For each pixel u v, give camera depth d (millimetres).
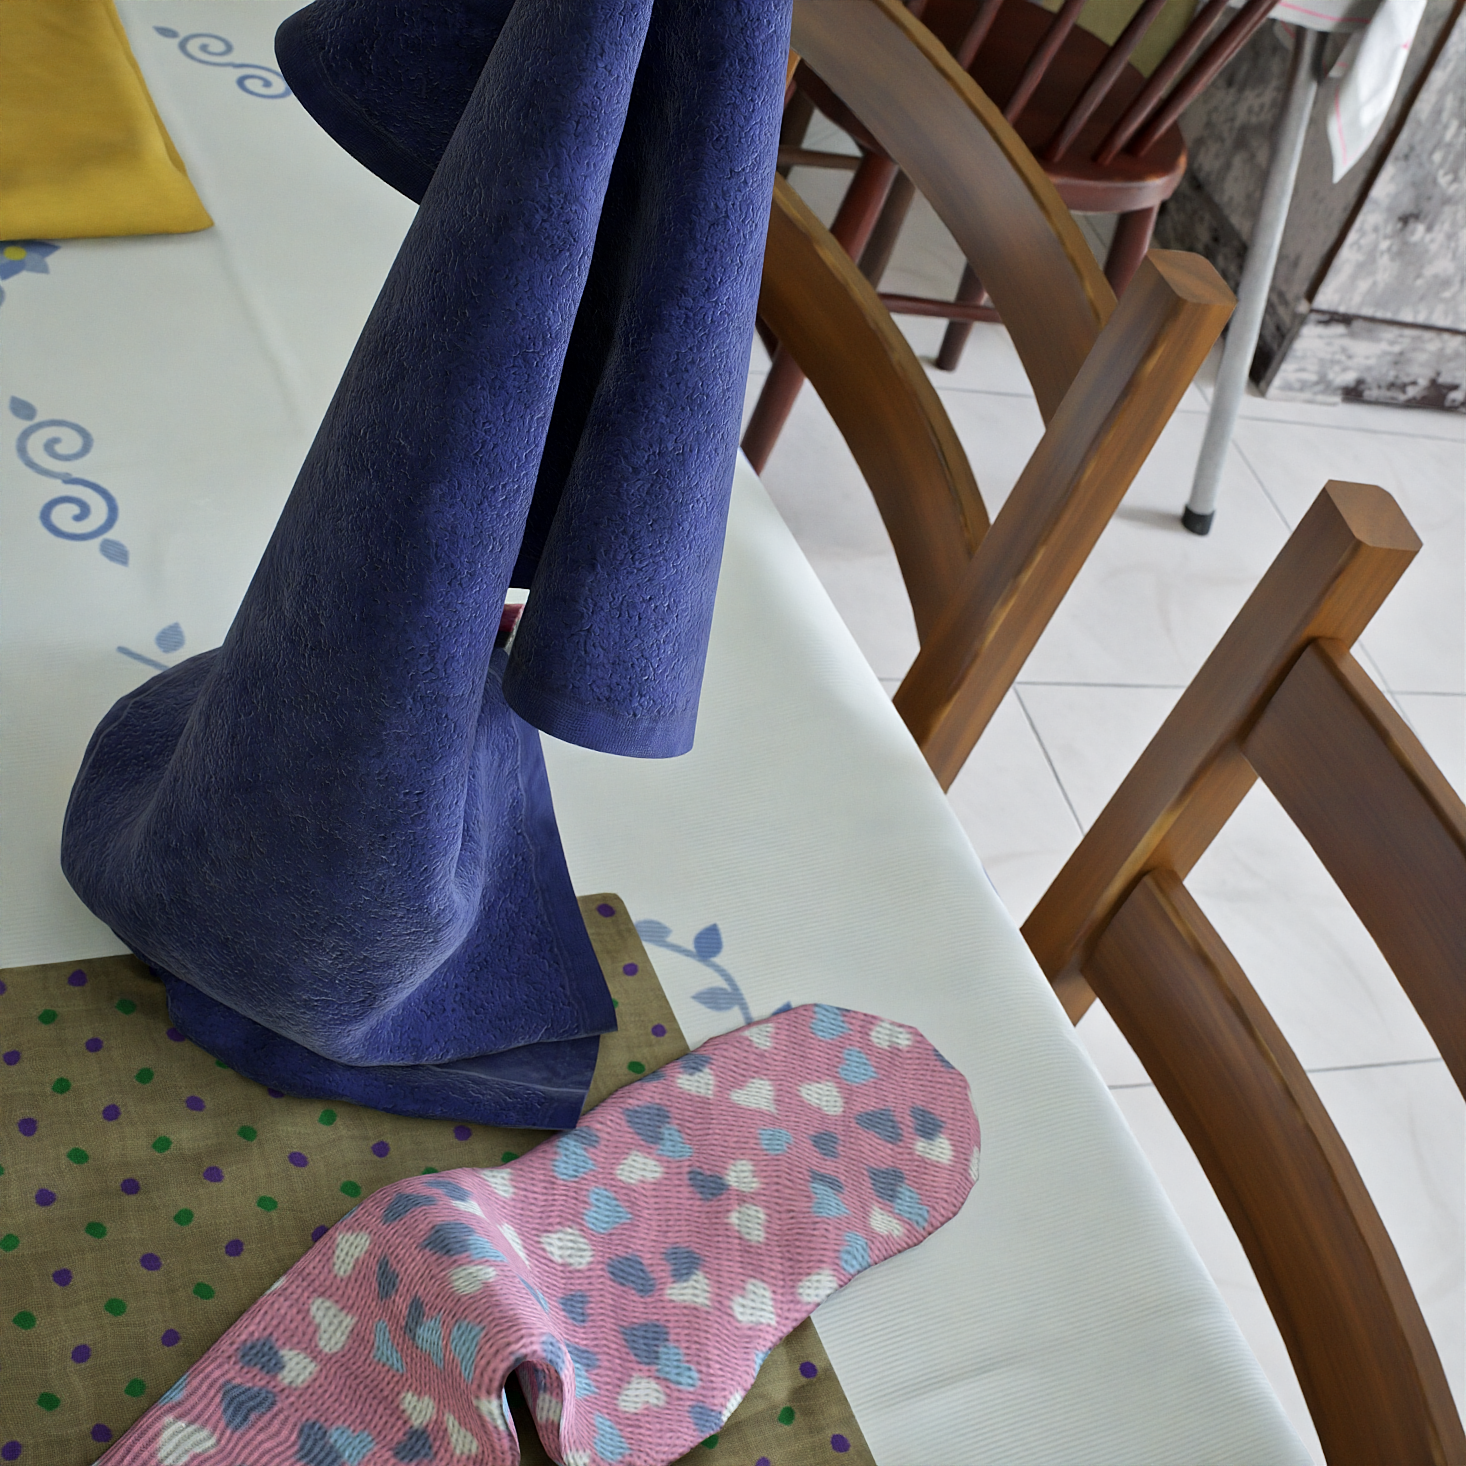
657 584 492
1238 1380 594
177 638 690
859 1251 581
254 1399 505
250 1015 568
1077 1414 579
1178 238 2707
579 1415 522
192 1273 533
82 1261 526
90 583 696
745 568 782
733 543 790
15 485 719
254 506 745
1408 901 704
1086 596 2154
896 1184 608
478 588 477
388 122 481
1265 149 2499
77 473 732
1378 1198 1695
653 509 482
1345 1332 713
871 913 690
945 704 915
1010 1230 617
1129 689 2068
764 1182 589
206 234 853
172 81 930
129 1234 536
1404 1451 671
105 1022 579
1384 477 2501
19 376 759
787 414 1967
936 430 978
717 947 664
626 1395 536
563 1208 570
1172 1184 1647
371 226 889
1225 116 2572
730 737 728
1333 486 721
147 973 595
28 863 610
